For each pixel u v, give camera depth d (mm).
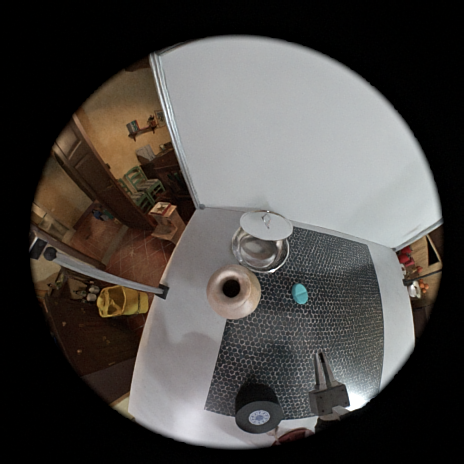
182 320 368
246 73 127
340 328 307
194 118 264
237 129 291
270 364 275
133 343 641
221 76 139
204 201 653
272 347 311
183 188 1597
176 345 312
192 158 416
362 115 113
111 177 707
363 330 273
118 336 599
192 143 354
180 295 422
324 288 412
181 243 557
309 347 291
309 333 322
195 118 264
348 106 116
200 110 238
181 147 363
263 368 268
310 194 443
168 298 412
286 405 165
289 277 453
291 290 423
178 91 172
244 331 350
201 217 650
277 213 576
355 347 242
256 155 364
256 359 290
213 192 578
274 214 579
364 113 105
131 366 420
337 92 100
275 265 466
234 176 470
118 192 899
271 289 431
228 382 241
